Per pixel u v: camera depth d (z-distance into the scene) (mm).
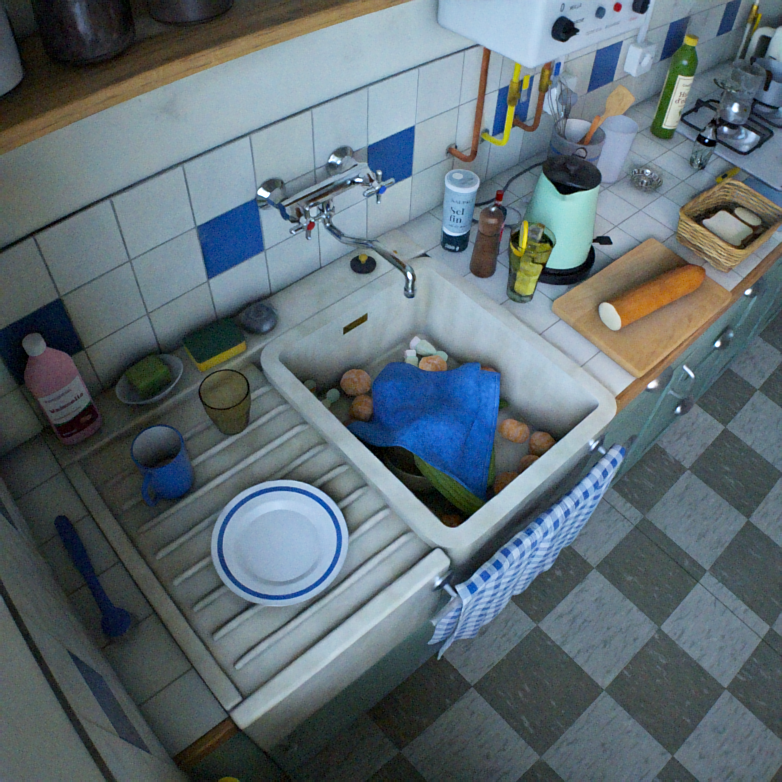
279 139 1056
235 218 1102
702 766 1536
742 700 1636
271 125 1028
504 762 1562
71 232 904
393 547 991
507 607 1815
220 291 1188
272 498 1017
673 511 1997
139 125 880
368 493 1058
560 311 1263
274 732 940
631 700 1651
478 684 1685
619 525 1970
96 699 619
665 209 1501
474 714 1637
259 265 1214
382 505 1045
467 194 1261
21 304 918
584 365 1206
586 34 1046
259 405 1156
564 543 1314
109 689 727
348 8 731
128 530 996
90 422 1061
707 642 1742
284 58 967
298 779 1533
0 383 974
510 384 1326
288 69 986
